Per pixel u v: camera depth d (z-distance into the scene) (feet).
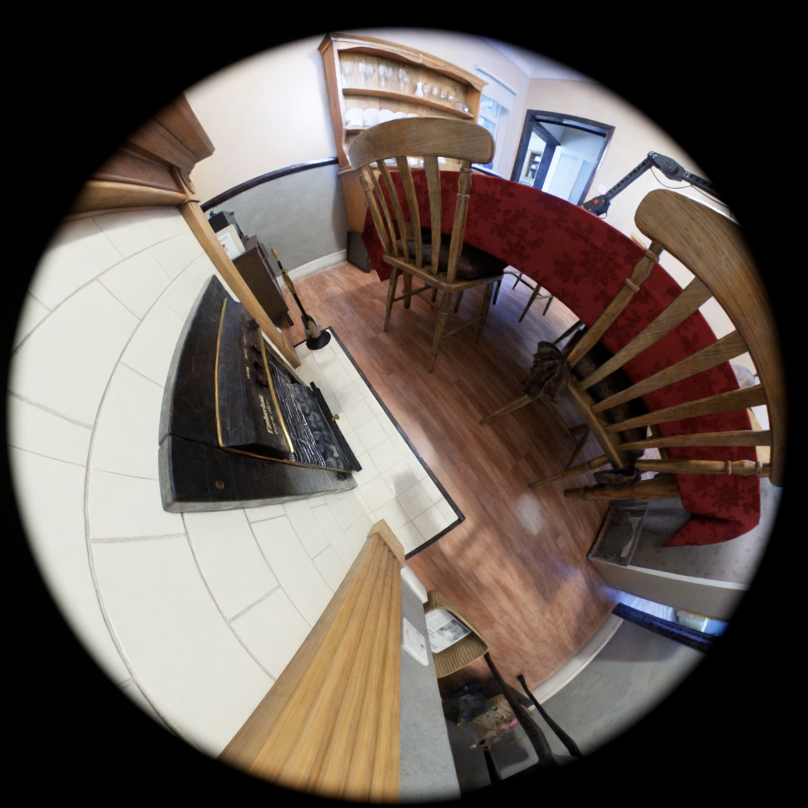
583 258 0.506
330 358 2.668
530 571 1.572
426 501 1.919
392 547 1.370
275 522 0.574
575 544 1.612
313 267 4.040
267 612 0.247
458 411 2.452
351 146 0.429
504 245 0.900
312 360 2.669
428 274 1.432
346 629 0.334
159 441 0.230
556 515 1.837
